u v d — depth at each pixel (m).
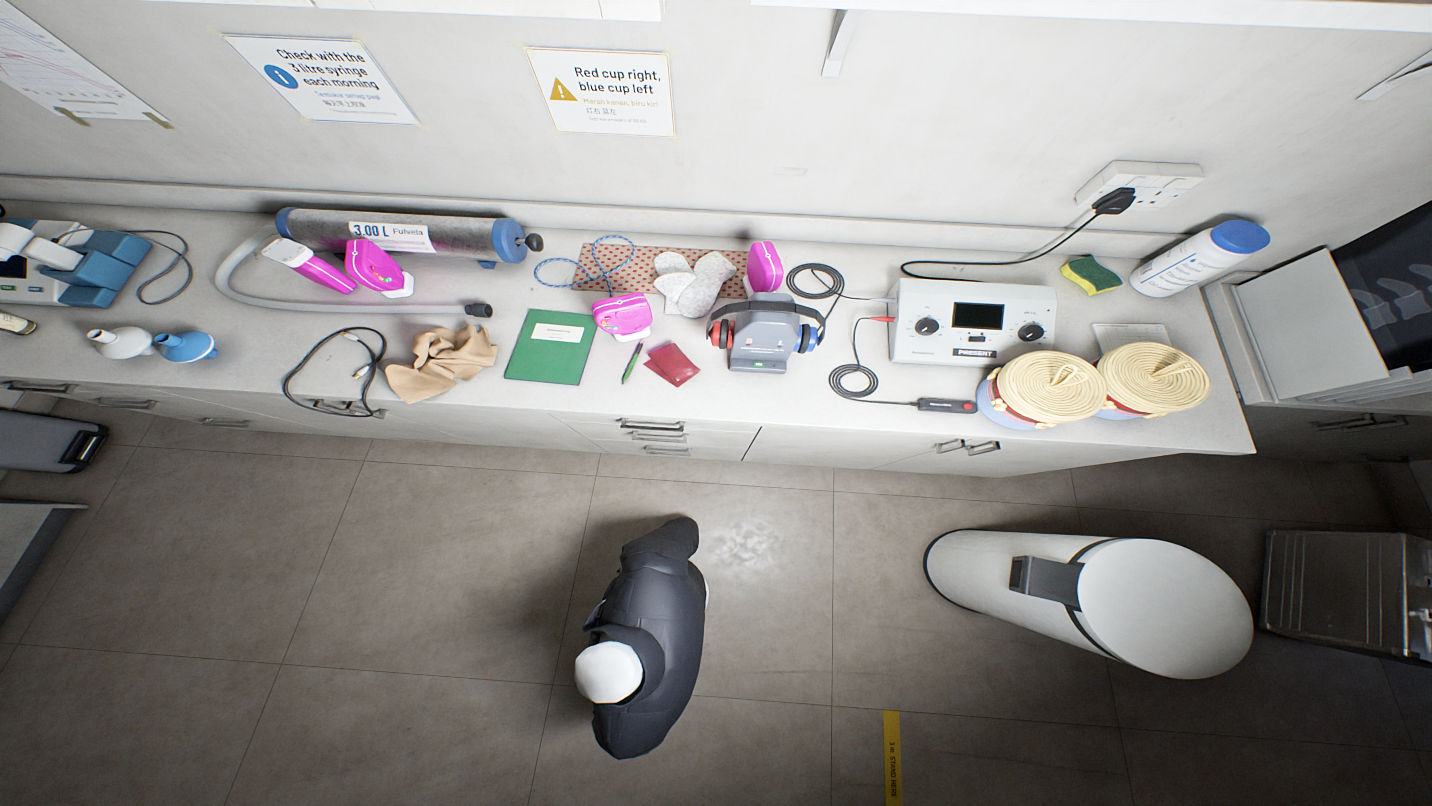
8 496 1.665
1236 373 1.019
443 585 1.553
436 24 0.620
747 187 0.886
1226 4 0.384
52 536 1.599
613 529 1.623
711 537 1.613
